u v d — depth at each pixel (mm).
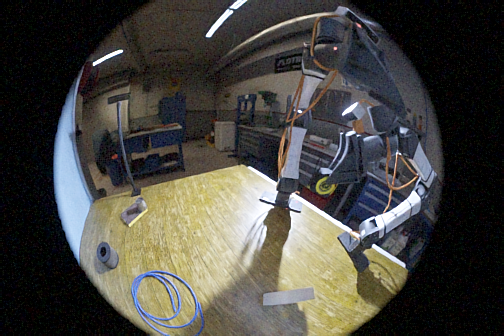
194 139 4749
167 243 283
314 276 218
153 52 1517
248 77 2583
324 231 376
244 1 476
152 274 163
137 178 1757
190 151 3340
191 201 491
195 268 235
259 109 2562
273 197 557
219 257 284
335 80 1112
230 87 3369
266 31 1052
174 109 3376
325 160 1008
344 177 209
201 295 164
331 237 344
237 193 582
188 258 259
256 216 455
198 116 4439
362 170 182
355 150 170
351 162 193
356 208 818
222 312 128
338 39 81
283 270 253
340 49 79
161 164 2051
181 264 234
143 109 2965
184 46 1843
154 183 1728
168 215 392
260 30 1437
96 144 1188
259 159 2546
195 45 1938
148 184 1668
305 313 111
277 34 1027
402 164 485
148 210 384
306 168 1222
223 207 485
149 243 257
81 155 329
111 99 207
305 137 1581
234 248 320
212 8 606
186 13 558
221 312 128
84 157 390
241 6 612
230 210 474
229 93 3480
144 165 1932
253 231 388
